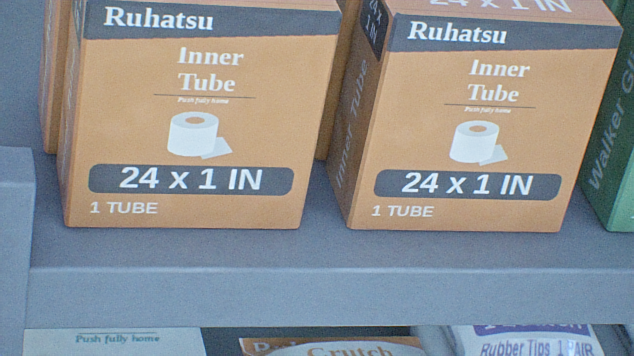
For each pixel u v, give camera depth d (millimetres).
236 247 587
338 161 624
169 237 585
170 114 558
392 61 567
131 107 553
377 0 577
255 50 551
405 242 610
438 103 582
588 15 584
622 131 629
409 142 590
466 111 587
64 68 596
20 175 533
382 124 583
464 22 564
